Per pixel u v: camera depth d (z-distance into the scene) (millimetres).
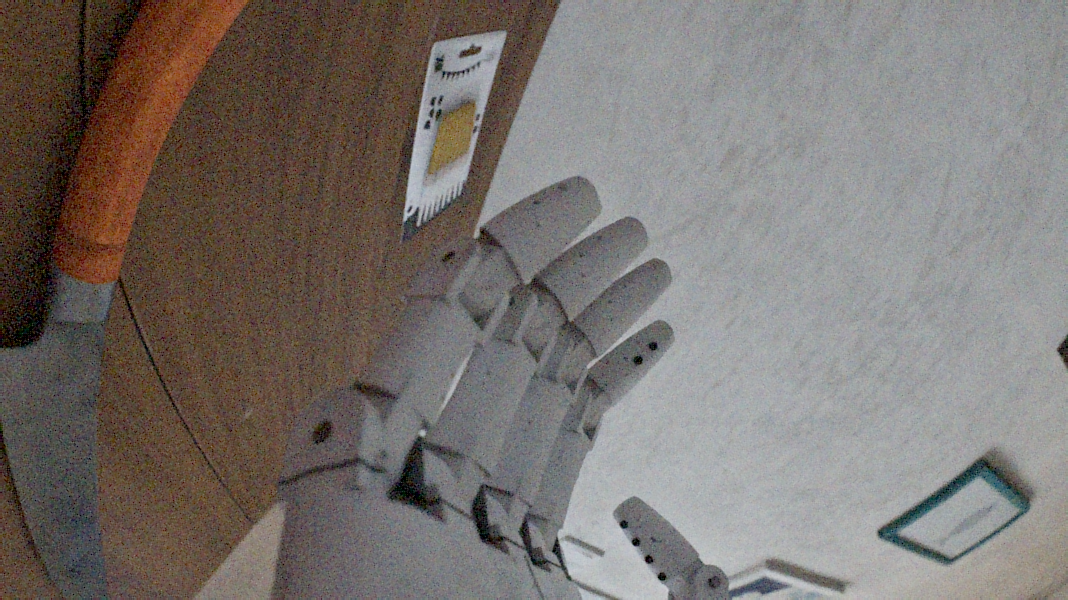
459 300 70
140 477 109
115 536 93
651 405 453
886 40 201
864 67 220
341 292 222
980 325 256
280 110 116
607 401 120
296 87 117
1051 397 224
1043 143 155
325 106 136
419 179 239
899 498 384
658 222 349
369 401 59
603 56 296
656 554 98
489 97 262
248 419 182
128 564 101
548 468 103
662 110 302
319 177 156
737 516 501
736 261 339
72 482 64
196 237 107
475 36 199
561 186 82
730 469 460
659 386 436
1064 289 184
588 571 743
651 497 539
